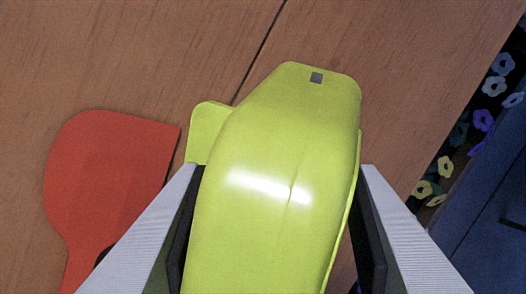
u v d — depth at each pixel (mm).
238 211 65
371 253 77
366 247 82
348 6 233
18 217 215
